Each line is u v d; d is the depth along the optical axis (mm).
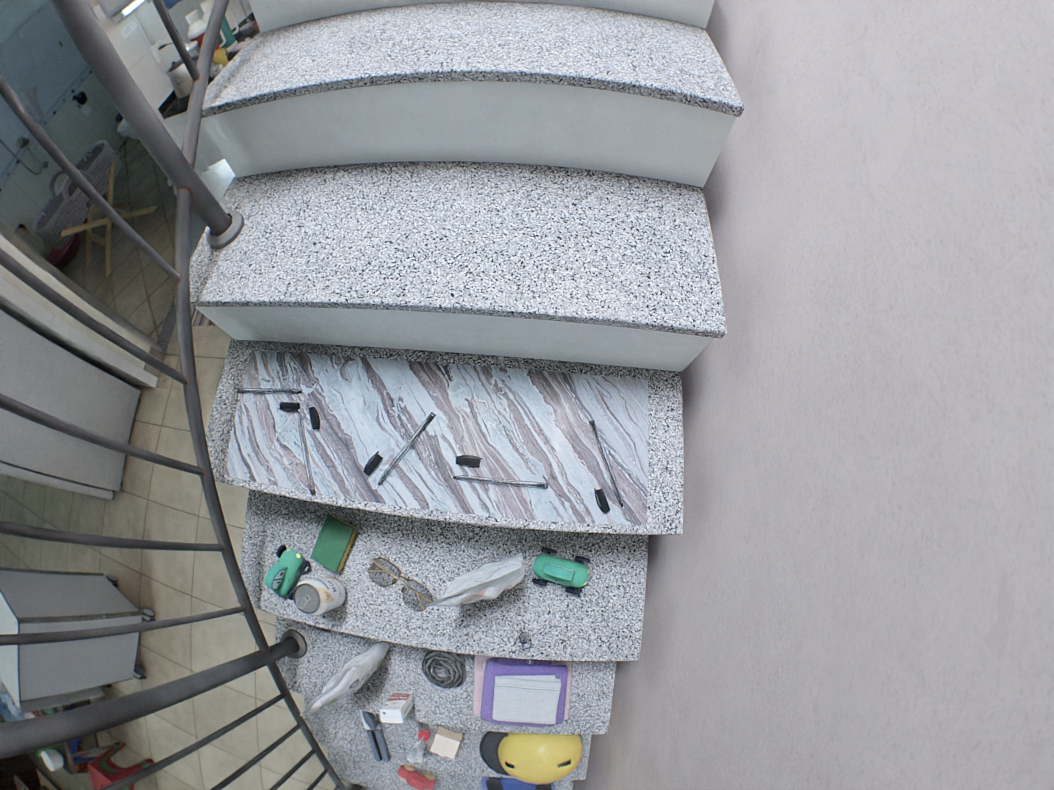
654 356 657
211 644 1403
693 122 497
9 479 1512
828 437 351
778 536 415
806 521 368
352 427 661
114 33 823
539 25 491
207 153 1719
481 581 611
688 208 598
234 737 1251
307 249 559
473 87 481
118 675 1102
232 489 1647
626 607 745
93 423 1387
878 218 273
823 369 368
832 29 265
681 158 566
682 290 548
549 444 661
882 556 250
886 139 242
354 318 606
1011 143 114
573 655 714
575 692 838
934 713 139
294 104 485
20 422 919
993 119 122
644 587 758
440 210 581
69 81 1563
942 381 210
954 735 112
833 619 289
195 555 1534
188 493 1625
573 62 451
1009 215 133
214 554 1545
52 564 1391
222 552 618
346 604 731
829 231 350
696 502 670
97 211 1981
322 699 620
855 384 316
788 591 373
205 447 569
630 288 546
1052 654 69
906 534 228
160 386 1790
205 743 436
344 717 932
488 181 602
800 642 327
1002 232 142
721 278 633
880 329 282
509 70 442
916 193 221
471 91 487
